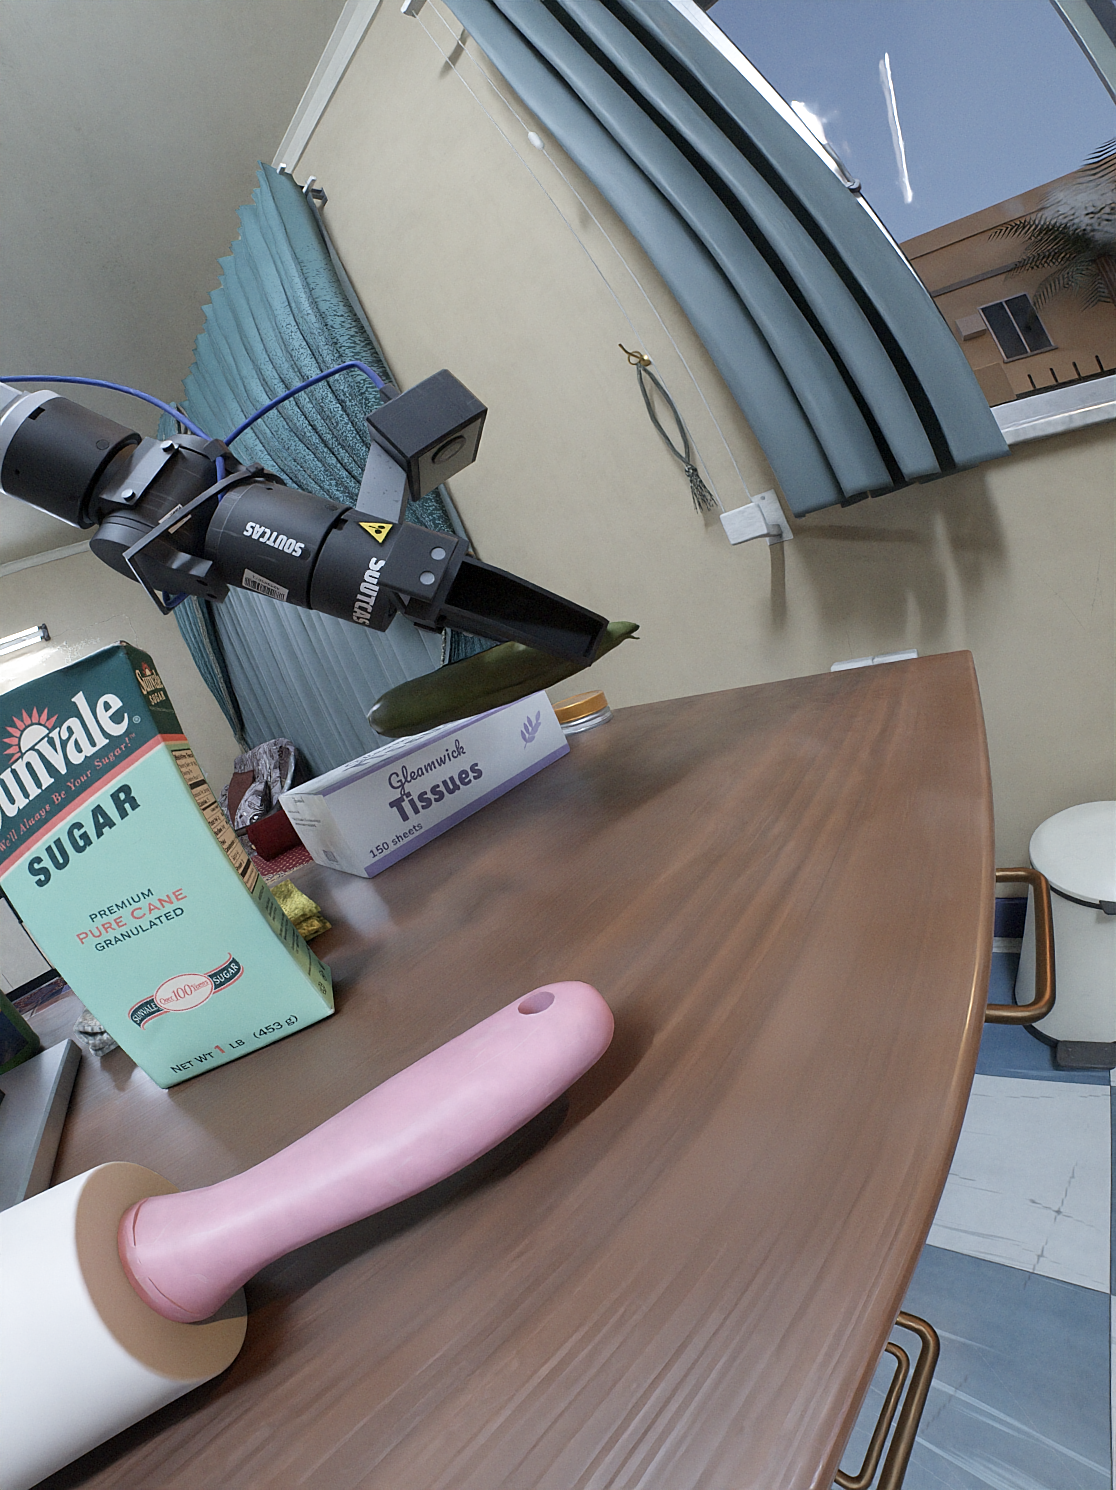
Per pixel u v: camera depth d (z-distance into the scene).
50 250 0.725
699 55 0.250
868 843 0.164
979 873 0.121
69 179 0.547
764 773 0.263
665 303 0.644
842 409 0.448
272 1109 0.118
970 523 0.545
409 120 0.615
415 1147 0.069
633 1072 0.107
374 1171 0.065
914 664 0.344
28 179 0.477
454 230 0.764
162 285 1.170
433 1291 0.055
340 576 0.195
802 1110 0.079
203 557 0.194
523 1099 0.080
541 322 0.794
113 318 1.185
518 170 0.602
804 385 0.441
